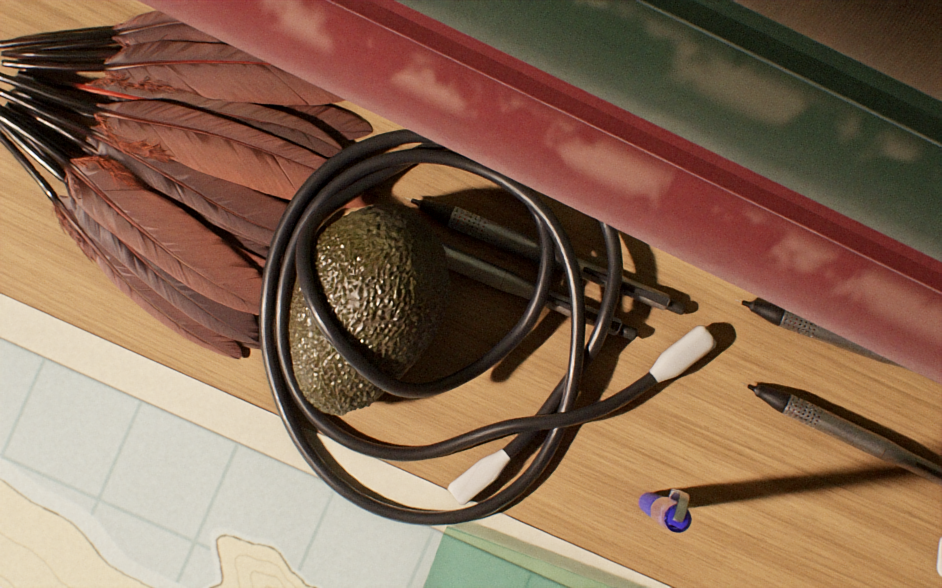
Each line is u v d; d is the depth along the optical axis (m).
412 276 1.056
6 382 1.118
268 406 1.118
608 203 0.635
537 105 0.619
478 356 1.119
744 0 0.267
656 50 0.444
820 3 0.257
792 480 1.117
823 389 1.118
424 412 1.118
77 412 1.117
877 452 1.107
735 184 0.615
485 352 1.119
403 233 1.062
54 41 1.110
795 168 0.454
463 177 1.122
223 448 1.116
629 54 0.447
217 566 1.114
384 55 0.624
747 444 1.117
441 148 1.116
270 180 1.109
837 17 0.259
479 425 1.118
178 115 1.104
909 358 0.638
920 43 0.255
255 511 1.115
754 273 0.634
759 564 1.115
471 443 1.109
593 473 1.117
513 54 0.466
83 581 1.114
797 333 1.119
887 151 0.442
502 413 1.118
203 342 1.113
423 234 1.070
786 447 1.117
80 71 1.108
